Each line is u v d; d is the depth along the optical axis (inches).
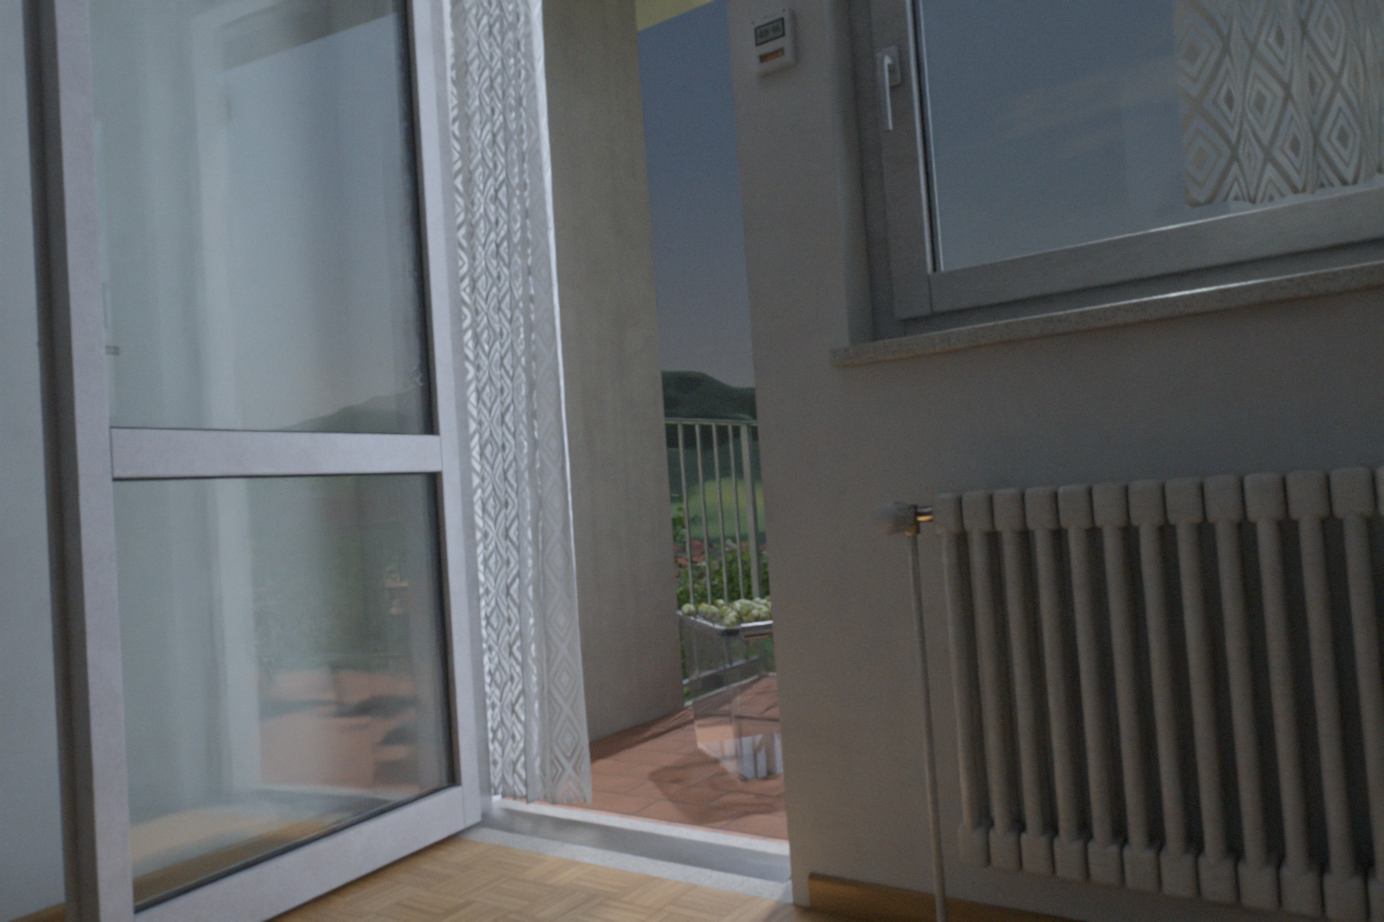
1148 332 55.63
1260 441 52.58
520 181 95.73
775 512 69.41
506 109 95.35
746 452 154.91
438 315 90.83
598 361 126.62
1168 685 51.77
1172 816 51.58
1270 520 48.98
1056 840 55.06
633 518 129.88
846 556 66.35
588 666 120.57
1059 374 58.40
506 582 93.57
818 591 67.56
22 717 71.36
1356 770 50.33
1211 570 53.96
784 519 69.01
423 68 91.70
